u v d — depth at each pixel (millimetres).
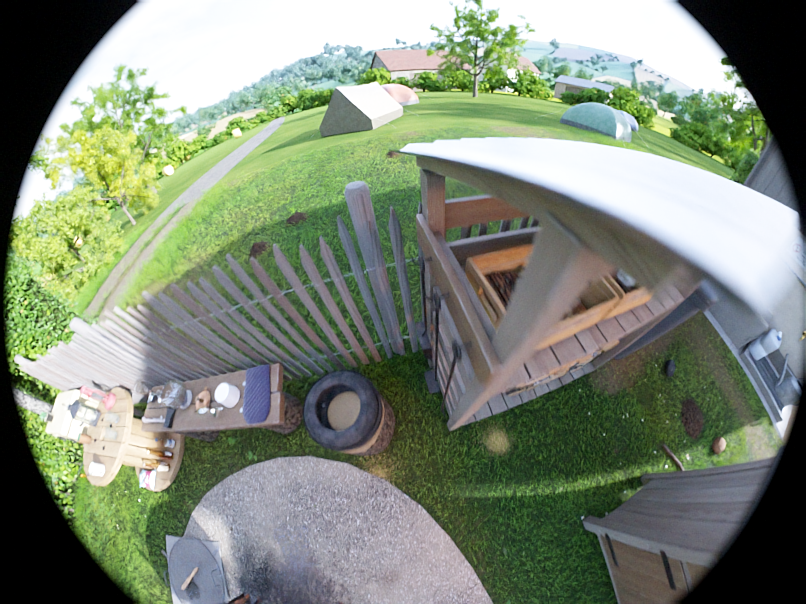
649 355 1209
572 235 139
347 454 1120
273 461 1085
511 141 334
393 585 659
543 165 125
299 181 3912
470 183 281
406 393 1313
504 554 709
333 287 1939
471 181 276
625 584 342
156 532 647
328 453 1125
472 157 203
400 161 3890
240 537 770
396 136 5461
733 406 734
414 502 937
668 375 1056
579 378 1230
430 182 474
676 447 778
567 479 886
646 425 932
